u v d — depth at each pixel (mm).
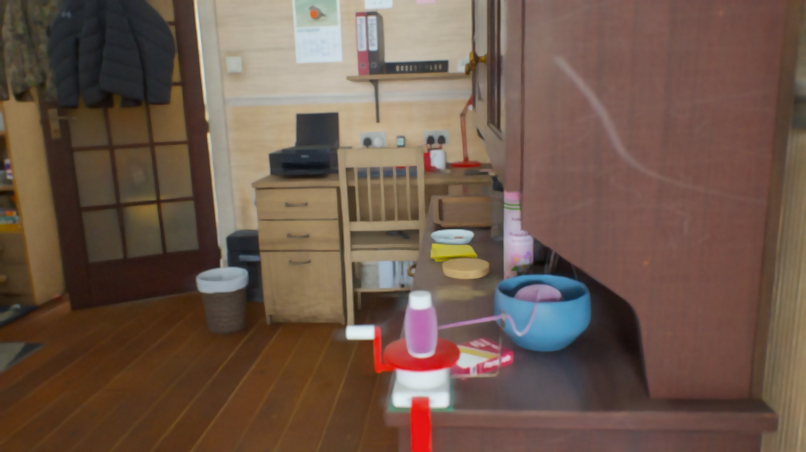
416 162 2749
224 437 2138
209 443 2104
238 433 2161
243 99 3510
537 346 896
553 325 866
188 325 3200
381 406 2314
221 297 3016
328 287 3081
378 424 2190
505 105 712
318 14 3391
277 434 2147
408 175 2776
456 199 2111
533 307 868
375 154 2739
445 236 1621
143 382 2579
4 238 3486
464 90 3395
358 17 3101
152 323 3246
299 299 3108
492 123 1142
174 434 2169
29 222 3506
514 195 1179
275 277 3093
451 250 1453
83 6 3084
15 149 3402
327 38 3415
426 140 3431
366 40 3122
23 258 3503
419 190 2791
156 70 3269
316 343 2917
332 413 2275
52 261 3700
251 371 2643
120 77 3189
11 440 2164
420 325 761
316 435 2133
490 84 1122
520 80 697
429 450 756
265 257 3074
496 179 1544
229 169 3605
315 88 3482
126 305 3543
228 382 2549
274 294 3113
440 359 764
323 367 2659
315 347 2871
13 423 2278
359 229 2872
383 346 2857
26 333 3161
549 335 870
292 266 3073
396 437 2104
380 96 3449
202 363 2737
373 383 2498
